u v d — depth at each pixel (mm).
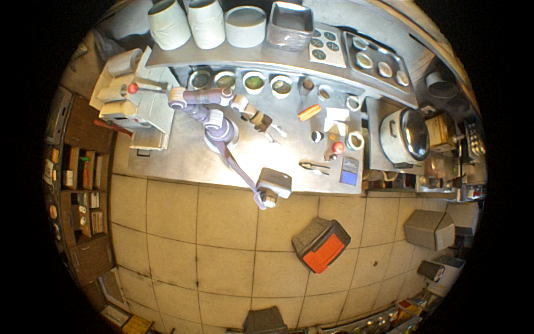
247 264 1675
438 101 719
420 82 645
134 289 1497
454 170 1094
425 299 1606
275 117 937
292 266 1708
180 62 445
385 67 465
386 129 866
